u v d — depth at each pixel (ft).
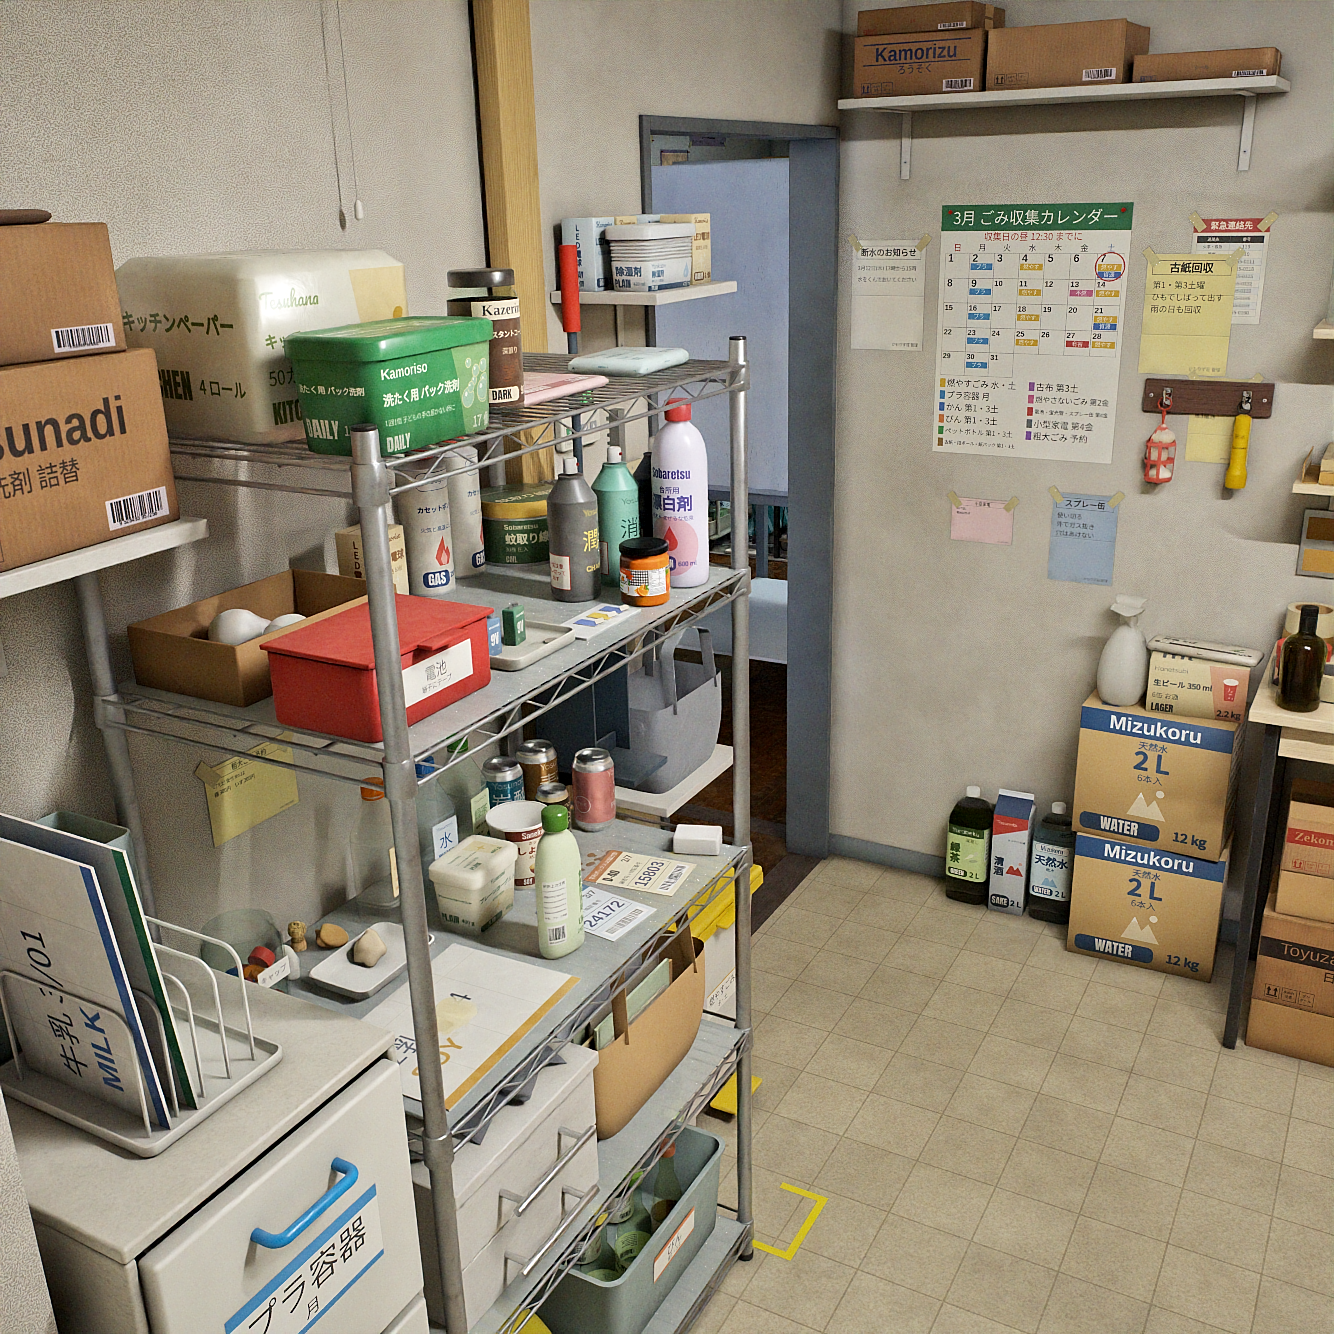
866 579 11.176
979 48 8.812
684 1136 7.458
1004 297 9.919
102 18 4.588
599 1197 7.469
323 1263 4.237
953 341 10.204
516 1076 5.435
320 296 4.258
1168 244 9.275
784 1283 7.430
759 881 8.770
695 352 13.993
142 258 4.323
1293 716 8.321
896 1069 9.191
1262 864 10.069
